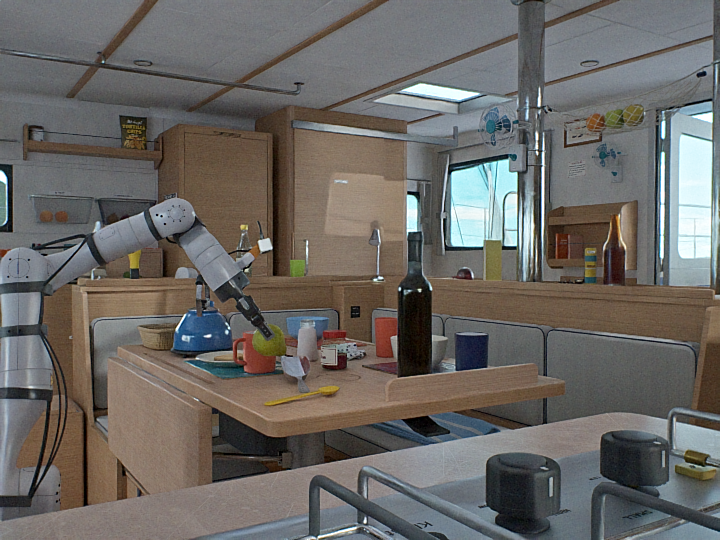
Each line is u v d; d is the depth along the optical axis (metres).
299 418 1.173
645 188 4.031
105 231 1.390
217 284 1.426
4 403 1.274
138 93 4.104
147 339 2.047
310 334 1.803
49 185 4.194
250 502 0.368
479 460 0.446
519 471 0.314
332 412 1.211
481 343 1.565
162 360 1.845
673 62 3.437
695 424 1.833
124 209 4.432
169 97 4.205
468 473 0.419
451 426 2.380
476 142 5.280
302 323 1.807
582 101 4.289
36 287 1.319
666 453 0.361
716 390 1.882
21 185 4.112
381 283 3.308
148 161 4.508
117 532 0.328
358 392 1.393
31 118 4.134
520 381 1.486
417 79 3.772
